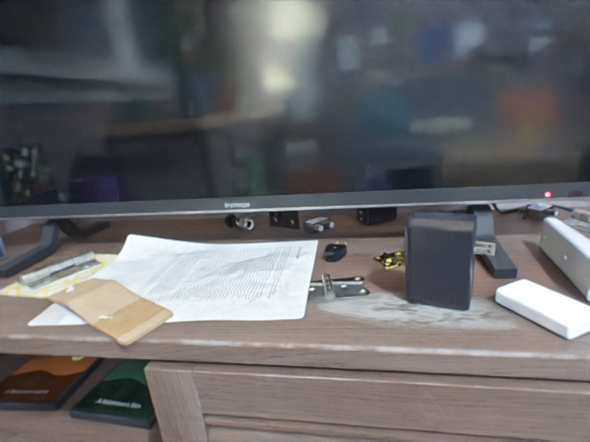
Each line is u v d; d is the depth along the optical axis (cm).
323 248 52.8
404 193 48.2
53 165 55.8
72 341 36.7
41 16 48.7
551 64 40.9
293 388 32.9
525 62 41.2
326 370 32.9
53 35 49.3
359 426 33.6
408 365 31.0
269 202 51.8
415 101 44.4
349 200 49.7
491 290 38.2
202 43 46.4
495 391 29.5
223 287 43.2
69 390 58.6
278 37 44.7
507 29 40.5
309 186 50.1
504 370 29.6
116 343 35.8
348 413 32.8
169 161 52.4
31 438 51.7
